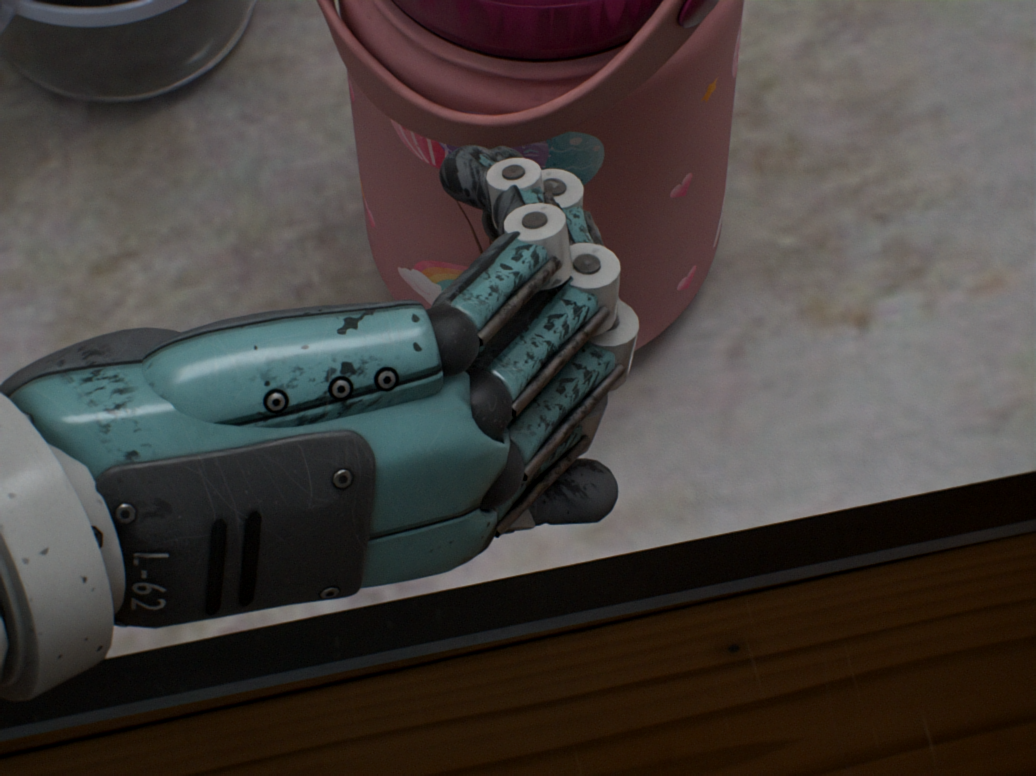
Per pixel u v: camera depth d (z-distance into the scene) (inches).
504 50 19.68
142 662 23.34
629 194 21.32
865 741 54.01
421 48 20.11
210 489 16.23
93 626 16.02
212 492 16.24
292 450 16.36
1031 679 54.46
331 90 25.26
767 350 24.15
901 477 23.66
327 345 16.31
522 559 23.41
